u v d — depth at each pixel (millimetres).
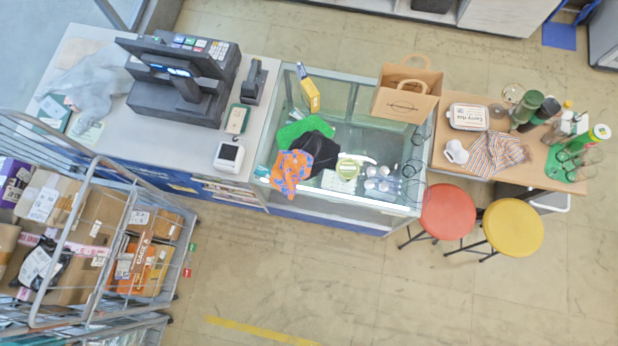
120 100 1642
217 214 2389
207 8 2909
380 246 2319
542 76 2700
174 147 1569
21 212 1201
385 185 1501
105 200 1359
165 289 2059
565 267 2273
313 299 2222
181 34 1597
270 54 2771
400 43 2796
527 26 2577
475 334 2157
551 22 2842
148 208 1869
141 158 1554
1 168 1260
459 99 1635
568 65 2728
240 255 2306
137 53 1261
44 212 1199
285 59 2757
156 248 1917
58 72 1689
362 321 2182
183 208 1999
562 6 2671
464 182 2448
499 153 1525
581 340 2144
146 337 1955
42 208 1203
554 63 2734
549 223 2360
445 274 2264
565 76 2699
